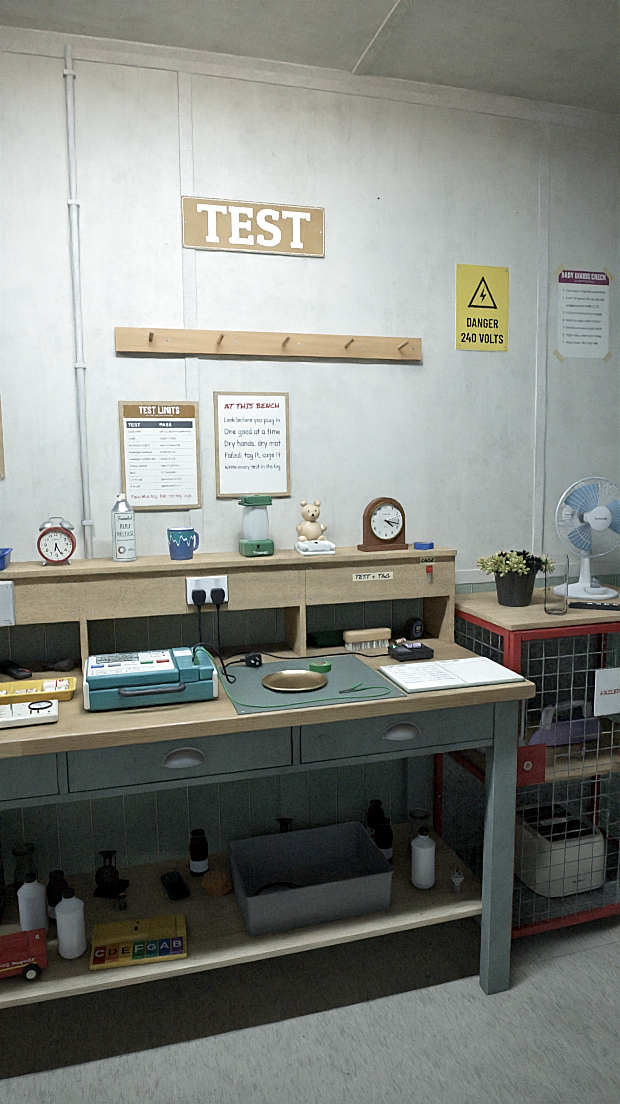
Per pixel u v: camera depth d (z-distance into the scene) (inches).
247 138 83.42
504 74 84.83
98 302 80.98
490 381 95.73
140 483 84.22
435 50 79.71
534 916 86.90
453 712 72.16
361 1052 70.01
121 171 80.02
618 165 97.48
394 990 78.51
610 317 99.80
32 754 59.82
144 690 65.29
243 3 70.88
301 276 87.08
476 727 73.12
